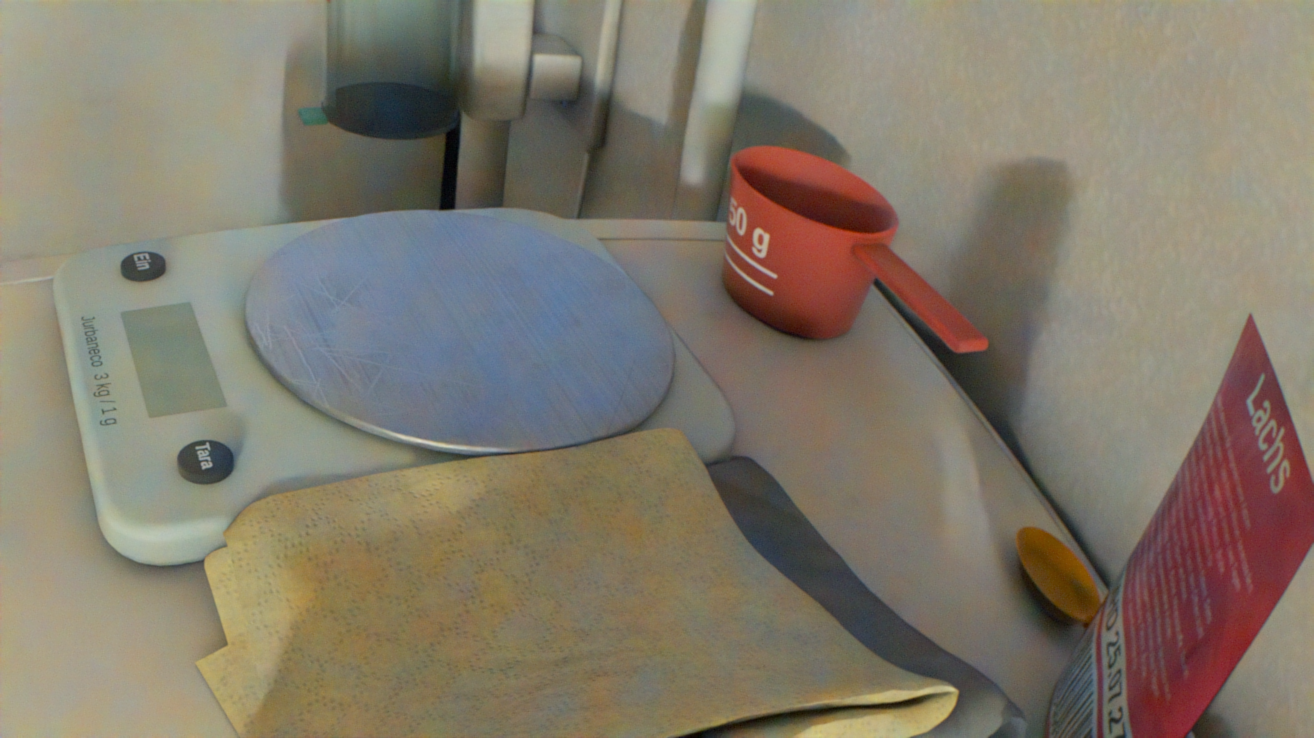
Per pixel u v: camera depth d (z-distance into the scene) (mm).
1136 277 297
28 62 826
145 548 315
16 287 414
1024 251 355
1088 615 310
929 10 359
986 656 310
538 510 316
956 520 346
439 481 320
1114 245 304
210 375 351
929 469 361
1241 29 198
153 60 846
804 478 354
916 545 337
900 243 435
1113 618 256
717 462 340
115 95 865
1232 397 206
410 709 280
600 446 327
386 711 282
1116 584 267
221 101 885
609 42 638
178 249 397
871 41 406
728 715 222
